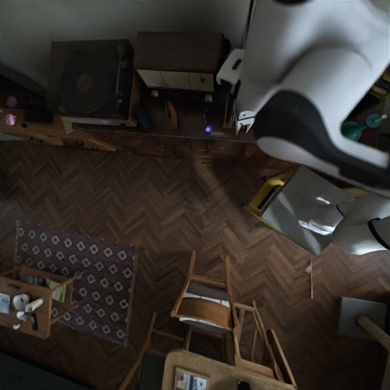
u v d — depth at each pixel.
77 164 1.927
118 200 1.839
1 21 0.771
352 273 1.437
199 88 0.674
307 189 0.868
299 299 1.514
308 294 1.498
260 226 1.561
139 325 1.832
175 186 1.708
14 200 2.123
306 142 0.182
